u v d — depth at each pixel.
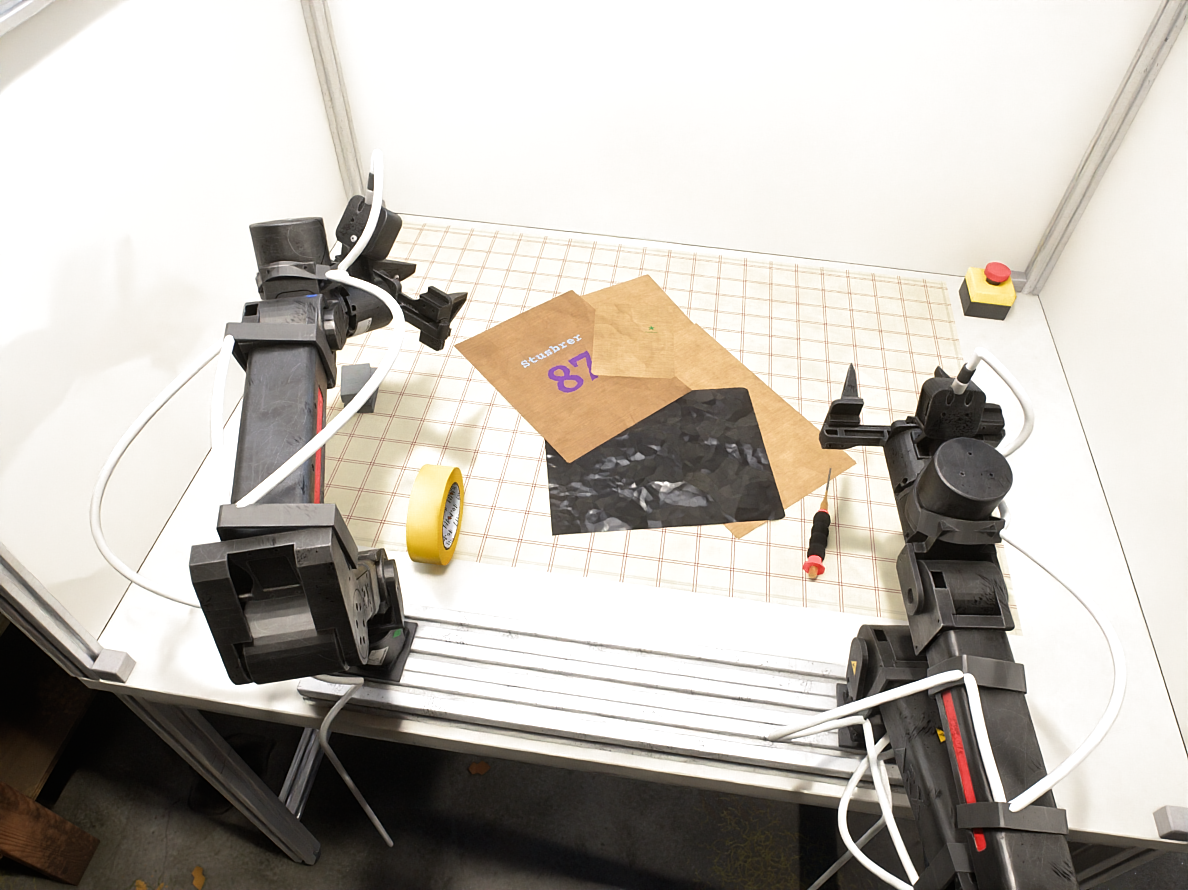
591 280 1.375
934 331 1.320
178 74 0.930
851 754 0.829
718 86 1.228
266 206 1.171
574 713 0.848
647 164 1.344
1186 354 0.965
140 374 0.936
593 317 1.309
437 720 0.856
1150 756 0.869
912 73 1.172
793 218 1.383
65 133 0.772
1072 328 1.259
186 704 0.899
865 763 0.764
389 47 1.251
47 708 1.533
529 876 1.574
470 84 1.280
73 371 0.827
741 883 1.578
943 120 1.218
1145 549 0.999
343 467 1.093
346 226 0.731
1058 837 0.526
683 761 0.847
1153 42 1.064
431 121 1.338
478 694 0.850
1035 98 1.173
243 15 1.044
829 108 1.229
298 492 0.523
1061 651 0.949
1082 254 1.254
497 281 1.365
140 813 1.620
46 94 0.742
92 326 0.846
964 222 1.342
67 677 1.576
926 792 0.637
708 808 1.670
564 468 1.103
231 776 1.176
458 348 1.251
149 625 0.931
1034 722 0.891
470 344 1.259
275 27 1.126
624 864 1.595
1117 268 1.146
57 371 0.804
